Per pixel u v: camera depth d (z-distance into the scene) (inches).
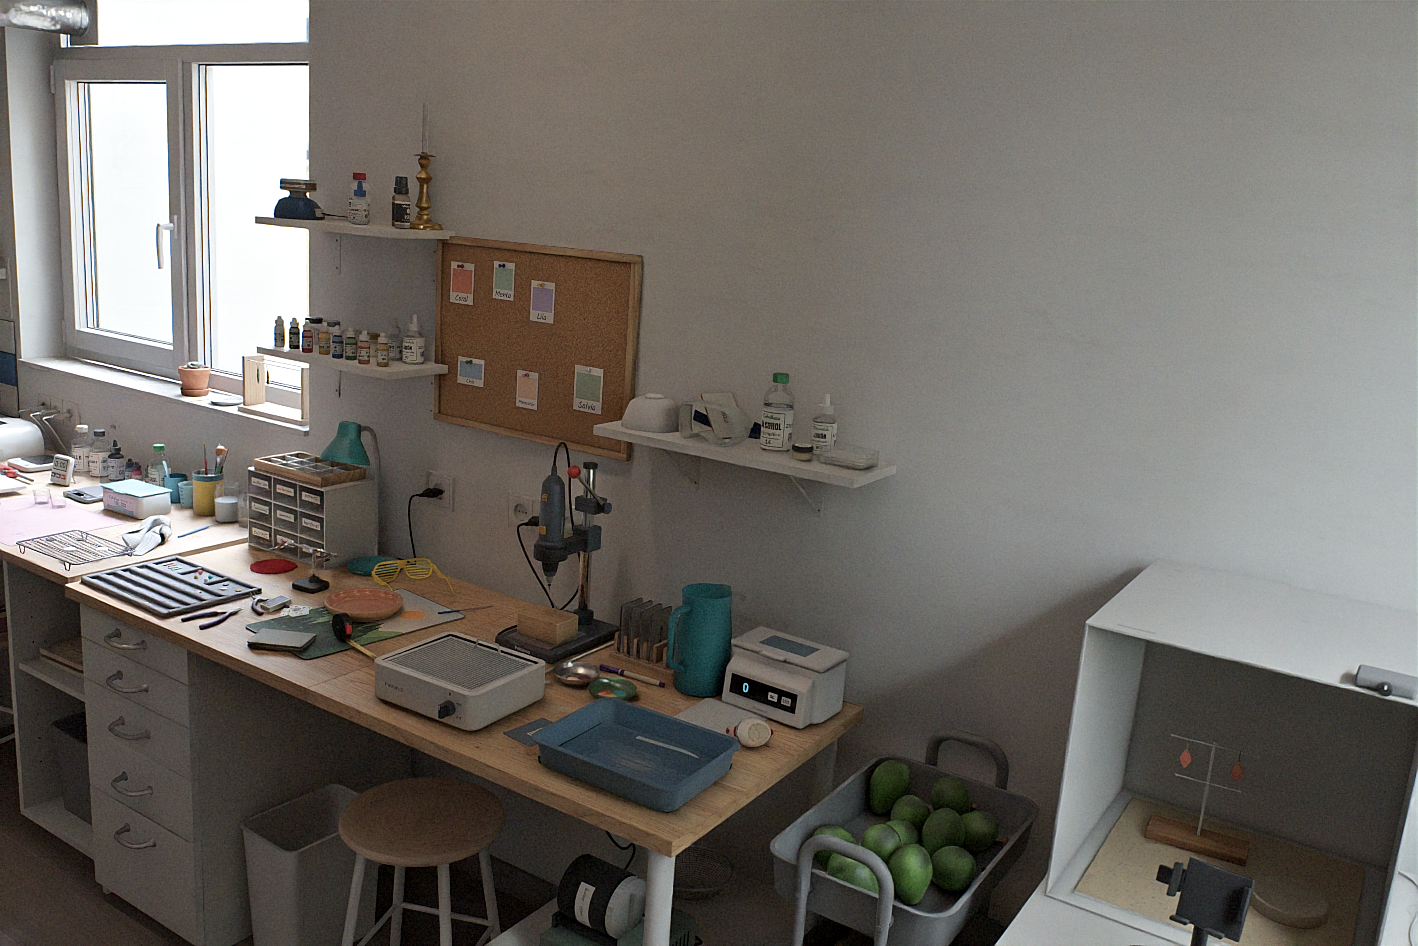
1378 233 65.74
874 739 88.35
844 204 83.25
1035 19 74.22
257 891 99.10
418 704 79.68
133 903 103.52
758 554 91.56
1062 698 79.88
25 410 143.47
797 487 88.76
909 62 79.12
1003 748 82.77
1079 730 63.31
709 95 87.89
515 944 84.73
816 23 82.36
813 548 88.79
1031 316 77.19
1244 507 71.76
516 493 104.04
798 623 90.50
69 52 141.68
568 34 94.08
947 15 77.24
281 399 129.16
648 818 69.26
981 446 80.38
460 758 75.62
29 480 129.00
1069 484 77.46
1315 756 70.14
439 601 102.44
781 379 83.75
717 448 84.82
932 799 78.58
